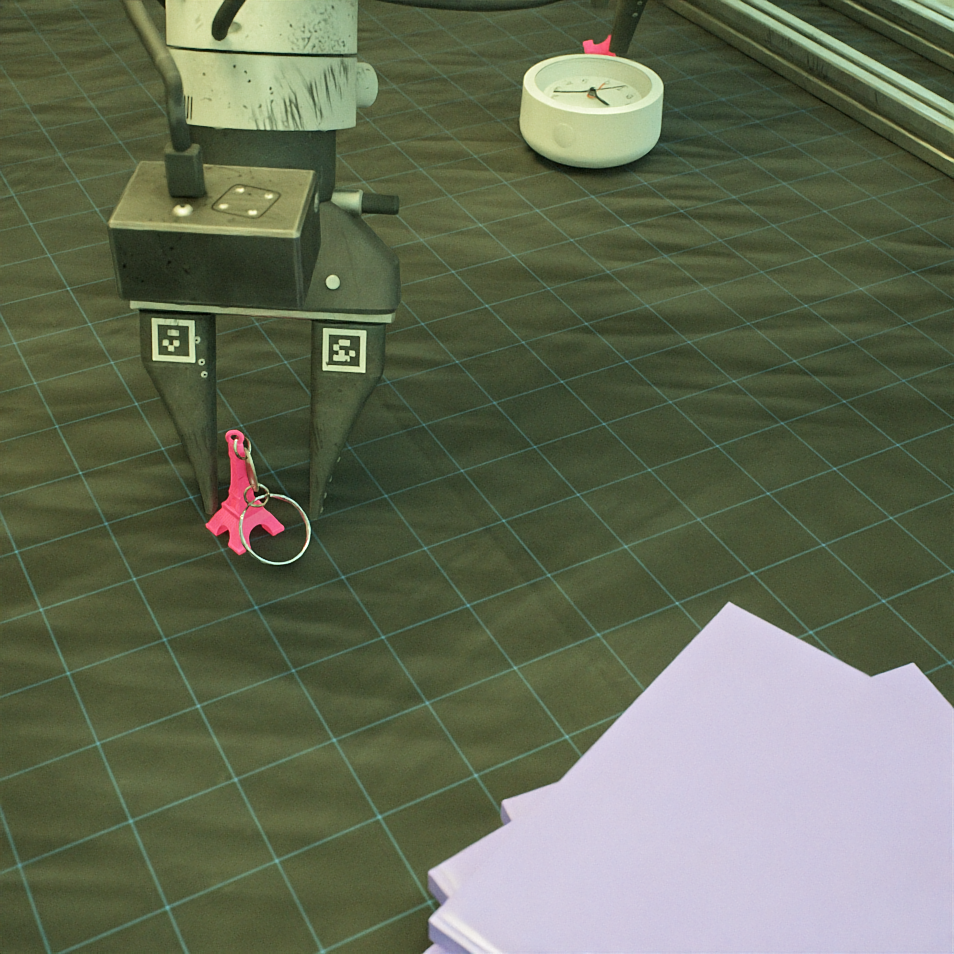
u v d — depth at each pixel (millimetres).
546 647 569
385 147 911
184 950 460
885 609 591
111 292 768
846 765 445
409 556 609
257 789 511
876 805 433
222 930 466
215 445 606
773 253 818
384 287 565
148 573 597
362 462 659
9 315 748
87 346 727
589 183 879
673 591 596
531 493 644
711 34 1071
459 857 436
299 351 728
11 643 564
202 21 516
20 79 978
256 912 471
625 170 894
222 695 545
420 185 872
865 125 951
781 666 478
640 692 552
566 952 392
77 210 837
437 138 923
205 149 541
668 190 875
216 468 611
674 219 846
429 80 993
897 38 1063
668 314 764
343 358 581
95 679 550
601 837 422
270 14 512
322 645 567
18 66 995
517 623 579
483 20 1081
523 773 519
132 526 620
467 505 636
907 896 408
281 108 524
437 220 838
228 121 524
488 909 402
